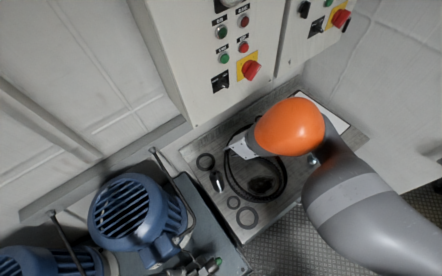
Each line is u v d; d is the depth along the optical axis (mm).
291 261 1432
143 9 336
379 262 277
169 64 399
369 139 924
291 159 910
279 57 604
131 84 558
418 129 763
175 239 669
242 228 784
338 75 924
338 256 1421
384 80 769
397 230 265
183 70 426
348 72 875
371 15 689
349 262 1398
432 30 580
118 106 582
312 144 416
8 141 471
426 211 1509
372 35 720
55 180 632
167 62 403
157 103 660
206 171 918
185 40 380
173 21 341
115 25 436
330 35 677
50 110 479
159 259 610
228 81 533
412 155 837
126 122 640
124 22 443
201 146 984
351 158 342
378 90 809
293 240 1496
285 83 1055
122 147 705
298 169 884
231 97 595
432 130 724
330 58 910
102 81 505
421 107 714
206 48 421
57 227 634
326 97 1054
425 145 773
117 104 575
